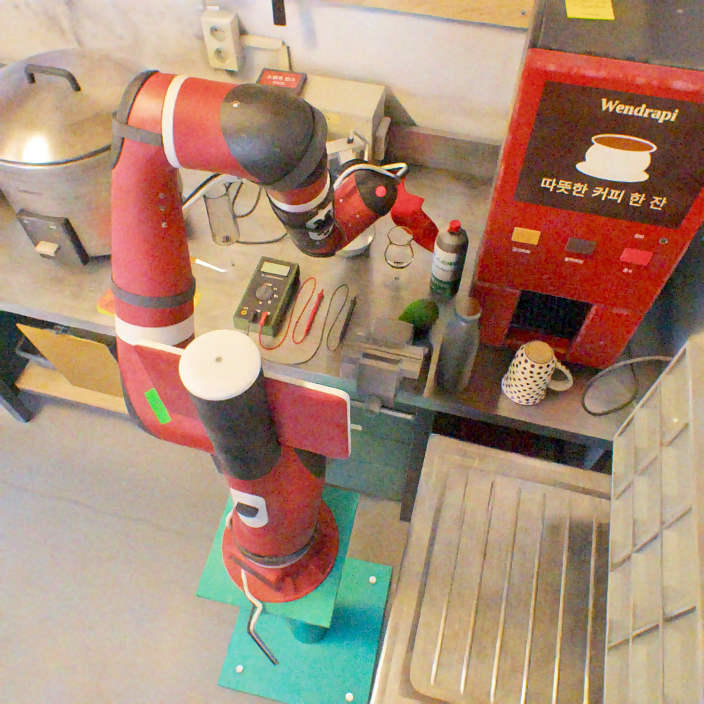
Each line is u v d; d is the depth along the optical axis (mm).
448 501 1098
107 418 2146
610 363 1197
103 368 1553
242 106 677
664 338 1331
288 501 891
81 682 1694
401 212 1486
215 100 685
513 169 897
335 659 1713
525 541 1058
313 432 737
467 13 1254
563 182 892
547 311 1257
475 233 1454
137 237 763
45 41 1607
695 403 711
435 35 1326
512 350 1269
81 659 1725
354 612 1781
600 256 986
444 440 1155
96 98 1205
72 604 1806
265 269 1343
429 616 991
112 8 1477
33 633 1763
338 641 1738
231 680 1685
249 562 1039
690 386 725
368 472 1752
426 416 1349
